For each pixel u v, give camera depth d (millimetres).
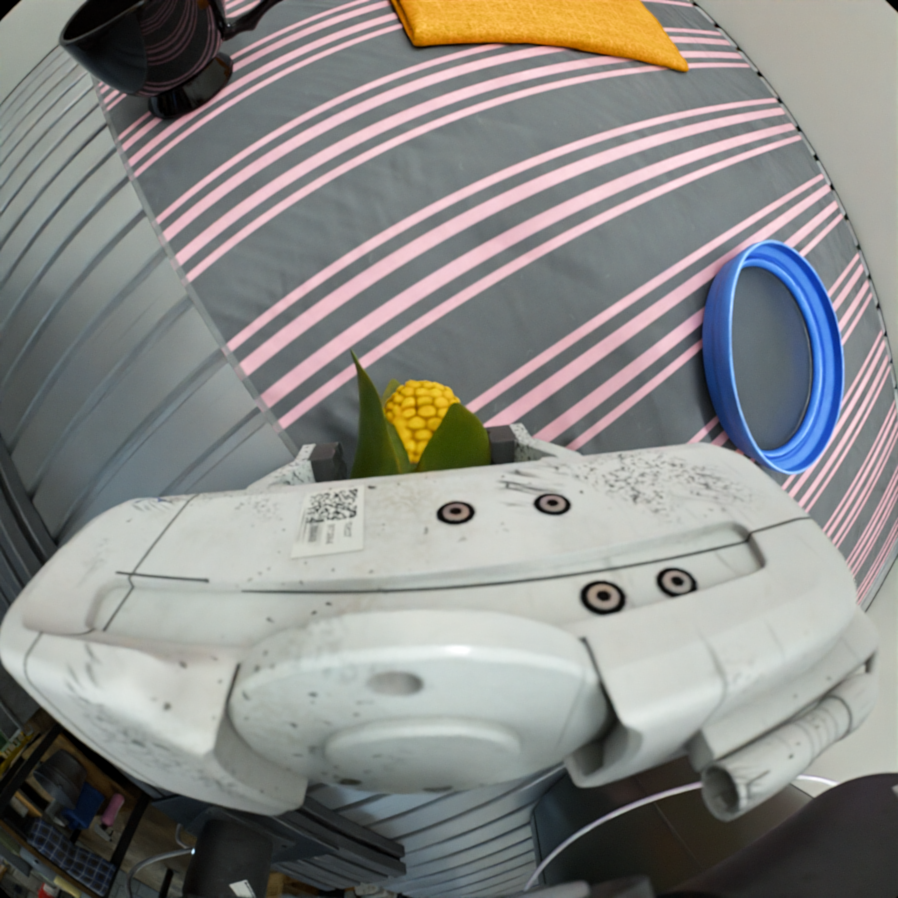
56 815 573
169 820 1121
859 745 211
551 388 217
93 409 186
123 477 186
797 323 239
